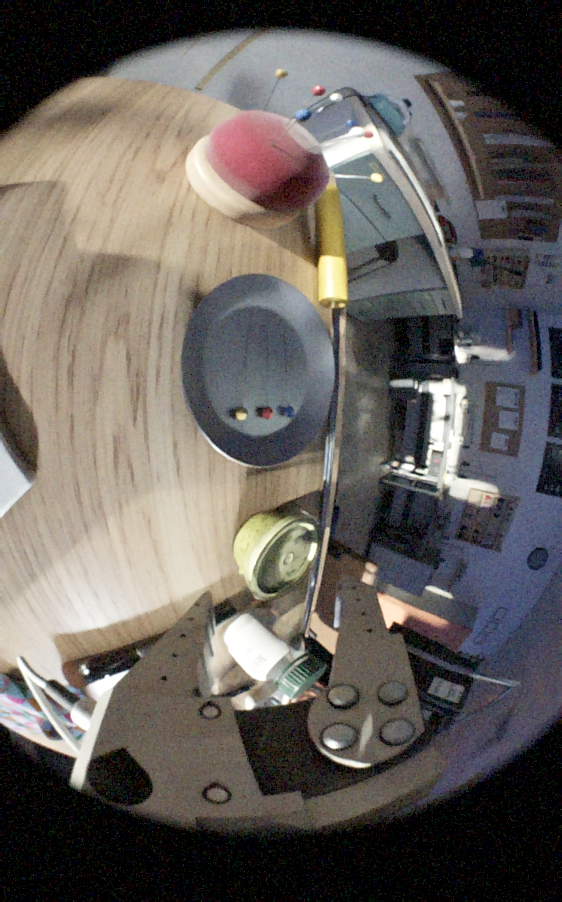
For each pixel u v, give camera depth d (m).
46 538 0.064
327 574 0.548
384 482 2.561
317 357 0.147
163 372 0.097
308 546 0.145
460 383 2.108
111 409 0.084
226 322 0.105
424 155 0.323
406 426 2.710
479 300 1.565
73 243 0.052
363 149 0.240
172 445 0.106
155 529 0.104
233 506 0.136
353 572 0.476
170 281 0.089
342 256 0.137
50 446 0.066
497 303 1.449
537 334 1.132
